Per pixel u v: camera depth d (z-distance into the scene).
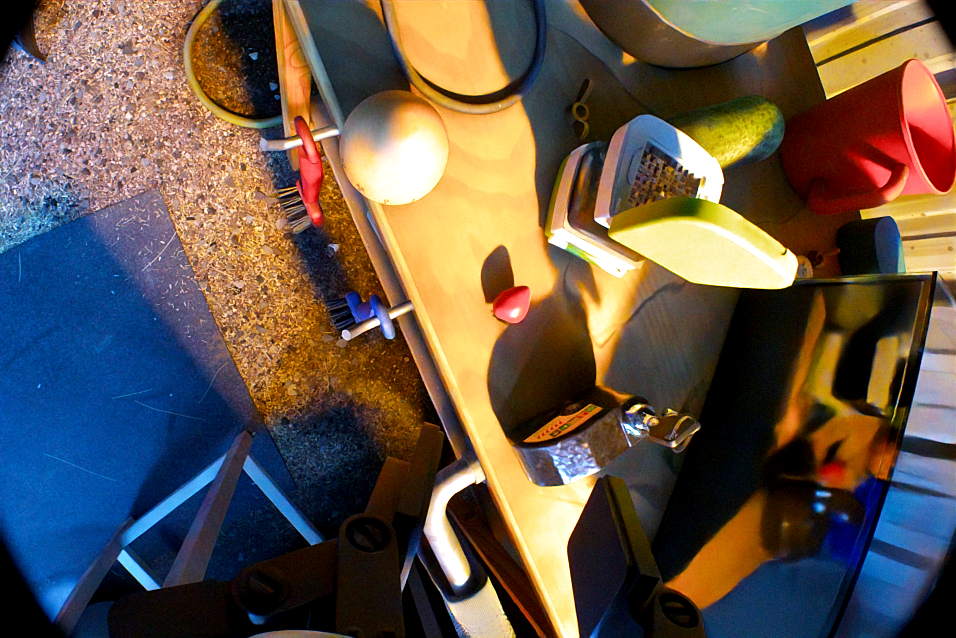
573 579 0.131
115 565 0.917
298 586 0.083
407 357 1.162
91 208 0.920
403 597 1.151
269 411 1.052
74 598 0.601
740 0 0.270
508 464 0.321
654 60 0.357
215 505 0.622
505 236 0.322
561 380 0.337
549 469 0.282
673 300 0.375
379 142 0.223
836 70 0.487
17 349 0.857
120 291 0.939
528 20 0.330
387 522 0.098
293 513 0.939
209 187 1.008
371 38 0.290
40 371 0.875
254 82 1.037
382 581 0.084
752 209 0.410
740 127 0.336
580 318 0.343
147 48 0.953
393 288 0.853
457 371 0.309
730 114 0.337
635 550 0.108
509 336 0.322
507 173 0.323
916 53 0.399
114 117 0.933
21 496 0.846
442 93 0.307
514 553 0.936
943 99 0.341
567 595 0.338
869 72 0.455
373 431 1.131
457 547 0.357
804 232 0.437
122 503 0.930
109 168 0.932
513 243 0.324
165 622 0.069
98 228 0.922
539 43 0.326
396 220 0.295
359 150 0.231
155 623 0.068
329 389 1.095
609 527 0.120
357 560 0.086
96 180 0.920
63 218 0.896
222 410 1.012
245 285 1.036
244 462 0.859
